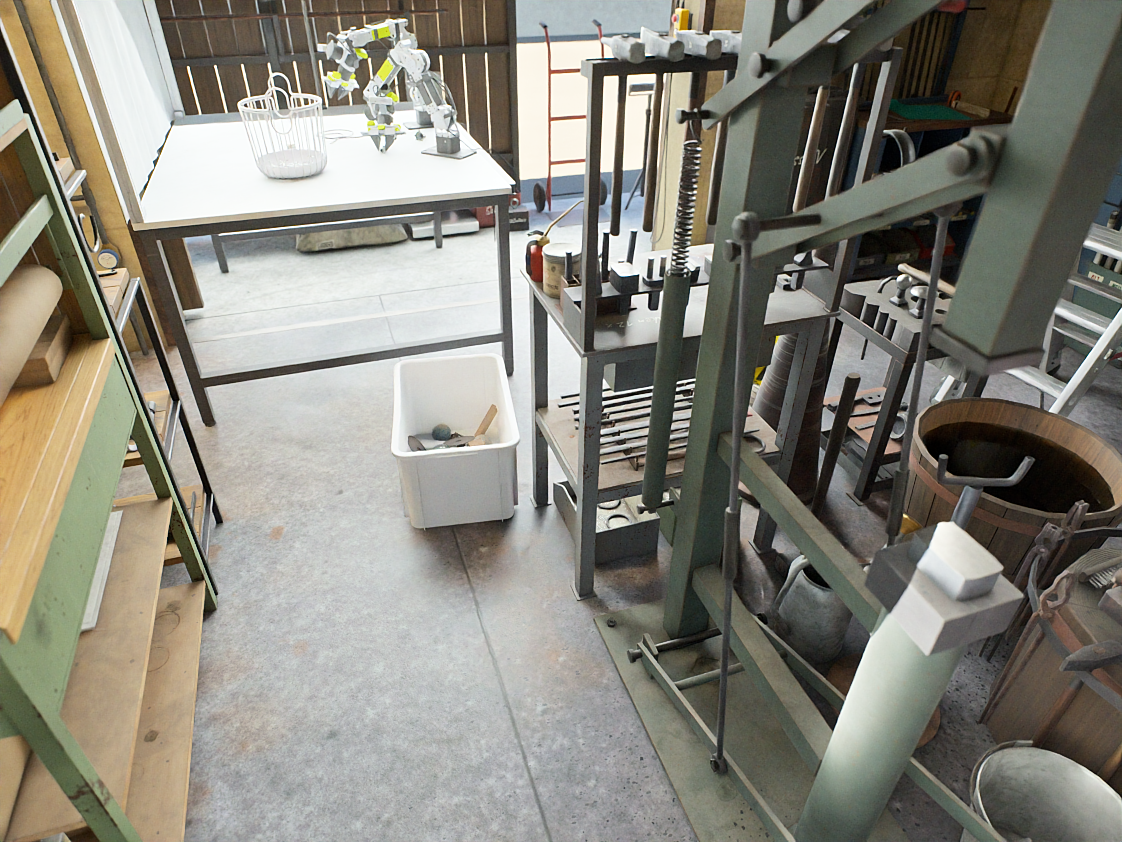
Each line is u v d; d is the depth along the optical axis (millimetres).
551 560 2284
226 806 1646
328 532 2383
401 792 1675
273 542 2343
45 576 1094
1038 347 880
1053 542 1644
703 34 1365
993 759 1479
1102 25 671
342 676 1931
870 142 1594
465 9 4342
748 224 1030
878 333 2283
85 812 1129
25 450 1257
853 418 2602
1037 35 3802
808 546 1325
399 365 2637
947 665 1061
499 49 4481
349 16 3975
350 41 3084
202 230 2469
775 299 1891
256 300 3822
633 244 1745
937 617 972
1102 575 1630
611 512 2465
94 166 2916
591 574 2114
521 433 2847
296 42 4160
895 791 1683
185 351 2677
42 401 1385
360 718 1830
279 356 3336
